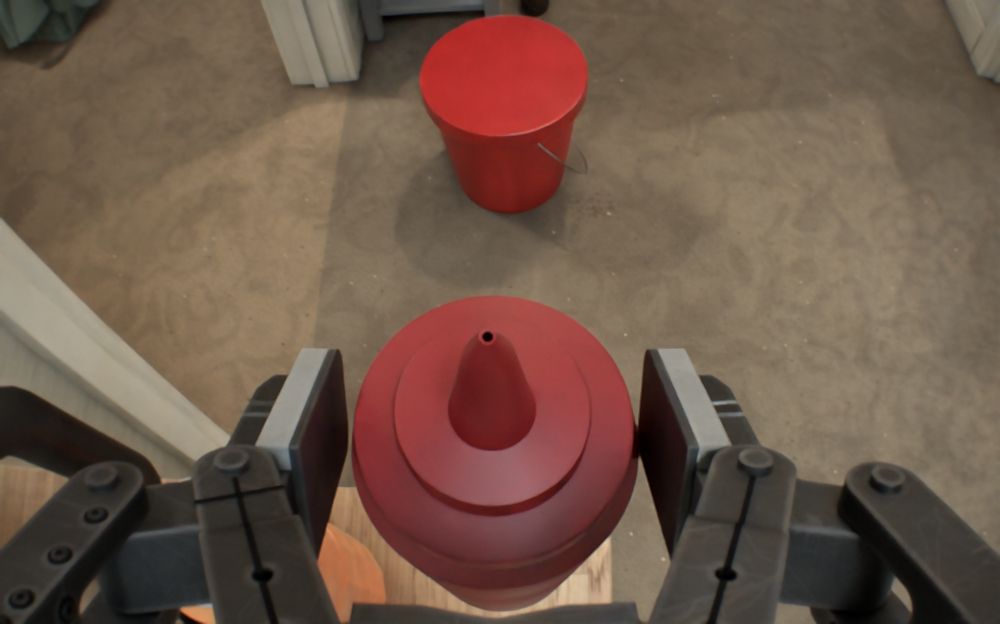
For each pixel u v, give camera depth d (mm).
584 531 131
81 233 1545
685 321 1418
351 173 1576
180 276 1489
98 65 1767
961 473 1273
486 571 141
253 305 1456
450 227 1514
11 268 506
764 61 1683
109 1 1879
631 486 150
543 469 126
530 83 1294
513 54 1324
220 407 1370
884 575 101
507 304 146
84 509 92
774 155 1570
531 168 1374
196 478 101
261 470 104
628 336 1409
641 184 1544
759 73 1667
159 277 1490
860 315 1413
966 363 1363
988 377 1349
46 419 234
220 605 72
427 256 1488
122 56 1773
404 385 130
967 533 90
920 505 97
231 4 1825
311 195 1557
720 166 1559
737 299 1433
